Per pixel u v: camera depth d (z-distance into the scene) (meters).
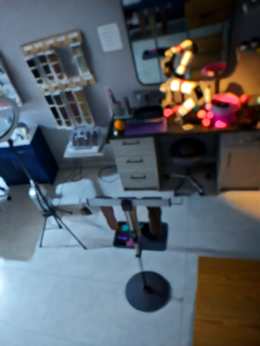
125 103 2.510
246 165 2.228
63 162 3.684
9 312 2.784
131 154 2.623
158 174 2.780
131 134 2.432
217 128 2.069
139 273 2.454
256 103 2.050
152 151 2.504
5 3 2.194
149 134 2.344
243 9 1.713
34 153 3.232
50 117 3.133
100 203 1.592
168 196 2.826
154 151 2.494
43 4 2.114
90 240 2.912
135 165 2.721
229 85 2.133
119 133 2.509
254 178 2.303
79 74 2.569
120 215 2.941
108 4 1.962
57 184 3.617
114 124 2.616
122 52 2.248
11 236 3.400
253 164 2.193
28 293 2.832
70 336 2.390
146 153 2.548
